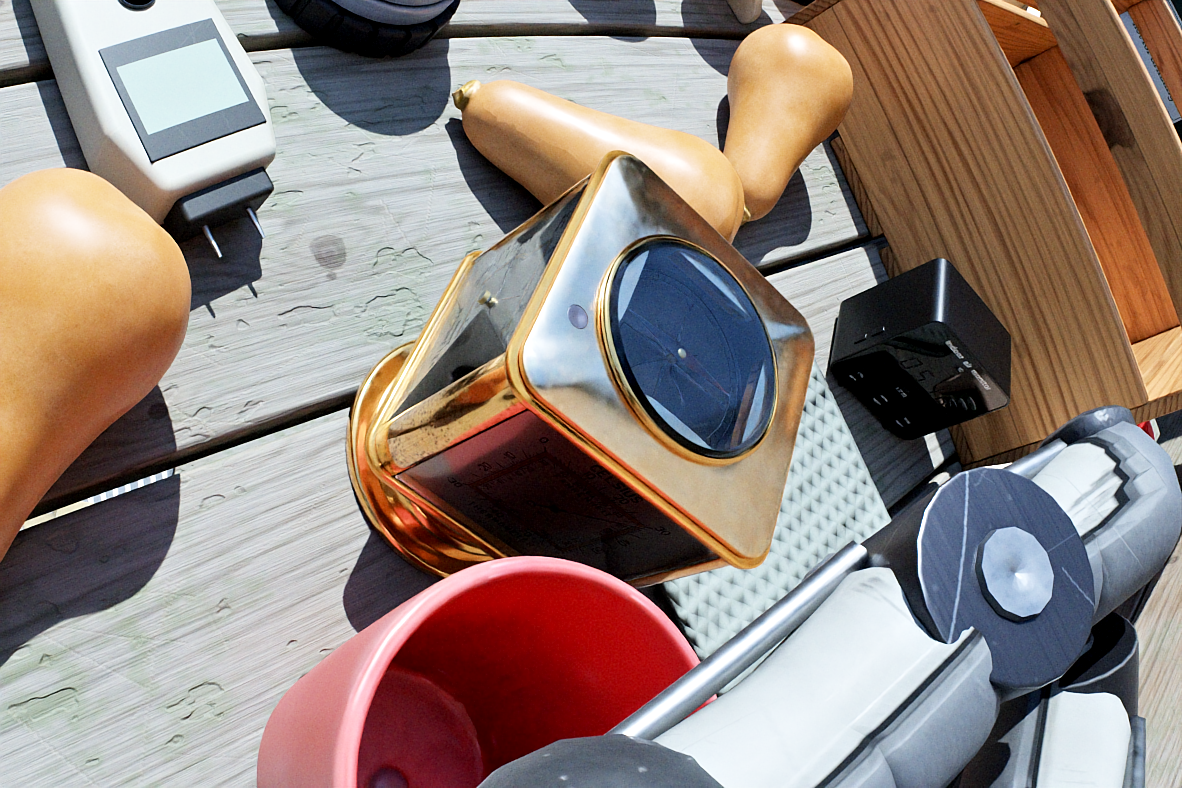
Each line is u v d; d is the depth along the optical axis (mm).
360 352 318
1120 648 66
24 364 194
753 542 244
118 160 256
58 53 257
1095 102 443
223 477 274
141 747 232
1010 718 62
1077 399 491
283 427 313
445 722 287
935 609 51
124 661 237
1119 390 472
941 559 52
